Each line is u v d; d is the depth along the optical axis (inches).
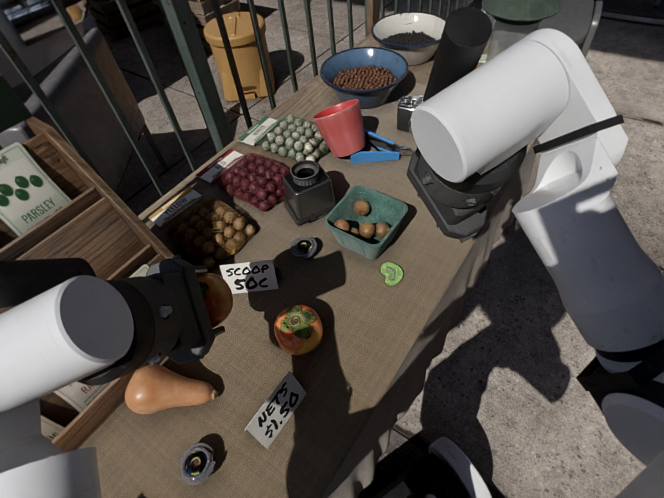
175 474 21.23
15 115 21.75
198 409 23.30
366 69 43.45
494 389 52.04
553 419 49.26
